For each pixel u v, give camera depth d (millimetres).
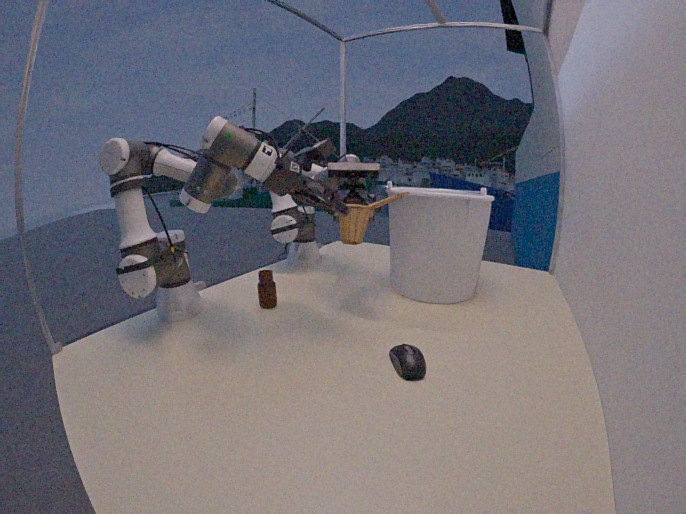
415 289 707
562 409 291
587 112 433
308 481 245
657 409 107
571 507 126
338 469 263
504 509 169
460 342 517
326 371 447
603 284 395
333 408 364
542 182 1735
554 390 337
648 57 98
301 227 894
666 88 90
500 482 209
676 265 132
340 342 534
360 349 510
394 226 720
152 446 248
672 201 136
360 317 633
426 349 502
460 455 266
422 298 703
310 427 328
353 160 766
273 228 865
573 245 659
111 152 356
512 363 431
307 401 377
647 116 155
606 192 391
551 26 478
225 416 333
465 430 305
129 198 410
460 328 570
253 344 518
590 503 114
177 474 219
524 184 3124
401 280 738
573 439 226
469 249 640
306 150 488
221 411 341
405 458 274
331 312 657
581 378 342
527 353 452
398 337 548
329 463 271
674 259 137
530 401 330
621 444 148
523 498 174
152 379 379
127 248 419
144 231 444
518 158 4175
